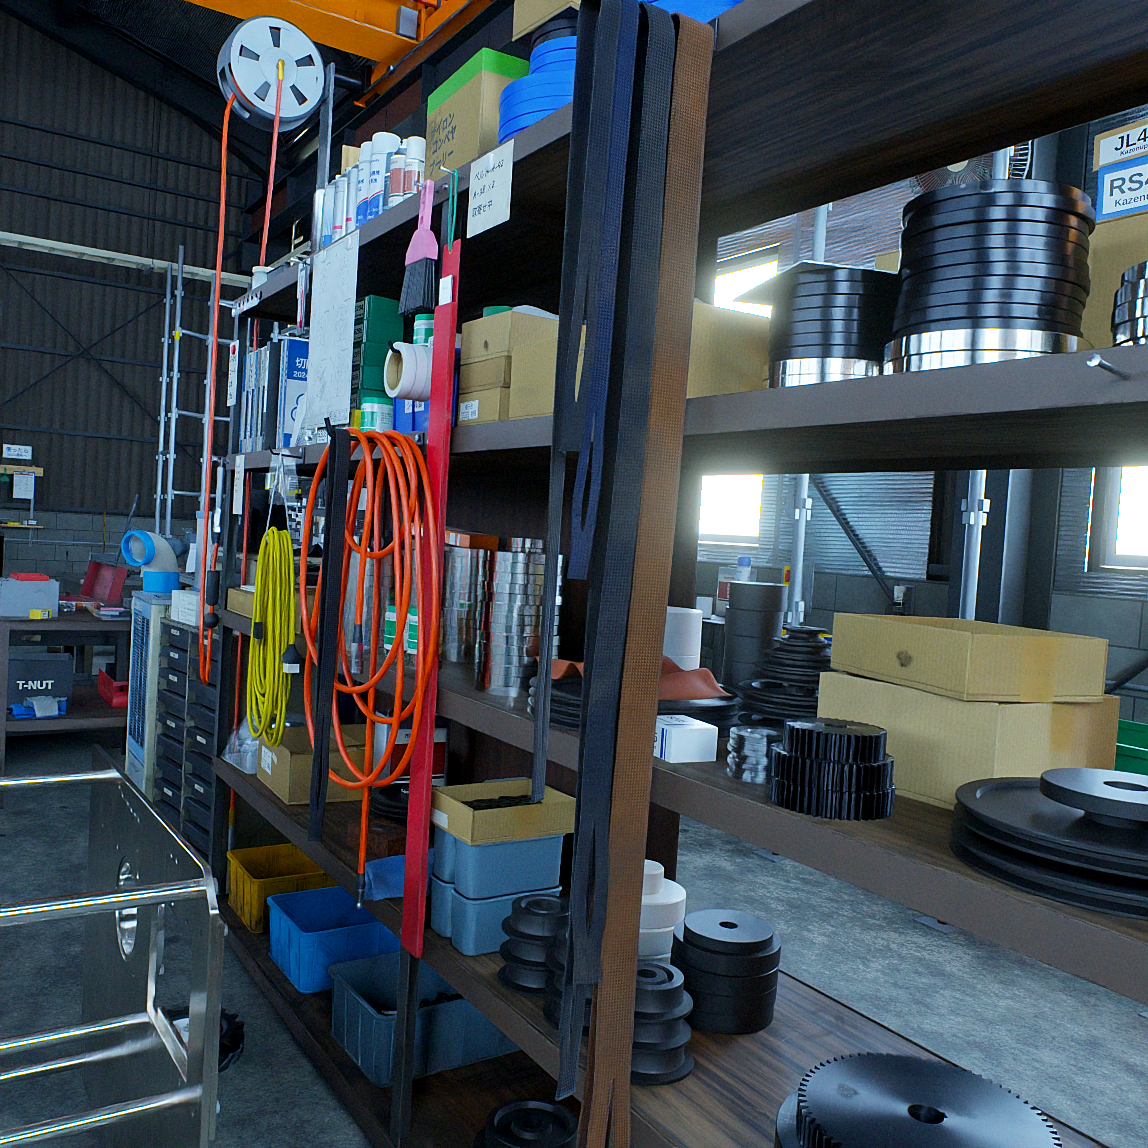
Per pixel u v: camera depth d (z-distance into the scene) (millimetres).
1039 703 1225
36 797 4561
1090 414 1064
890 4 1198
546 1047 1562
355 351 2443
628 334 1244
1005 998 3089
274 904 2817
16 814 4294
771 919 3634
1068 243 1014
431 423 1911
